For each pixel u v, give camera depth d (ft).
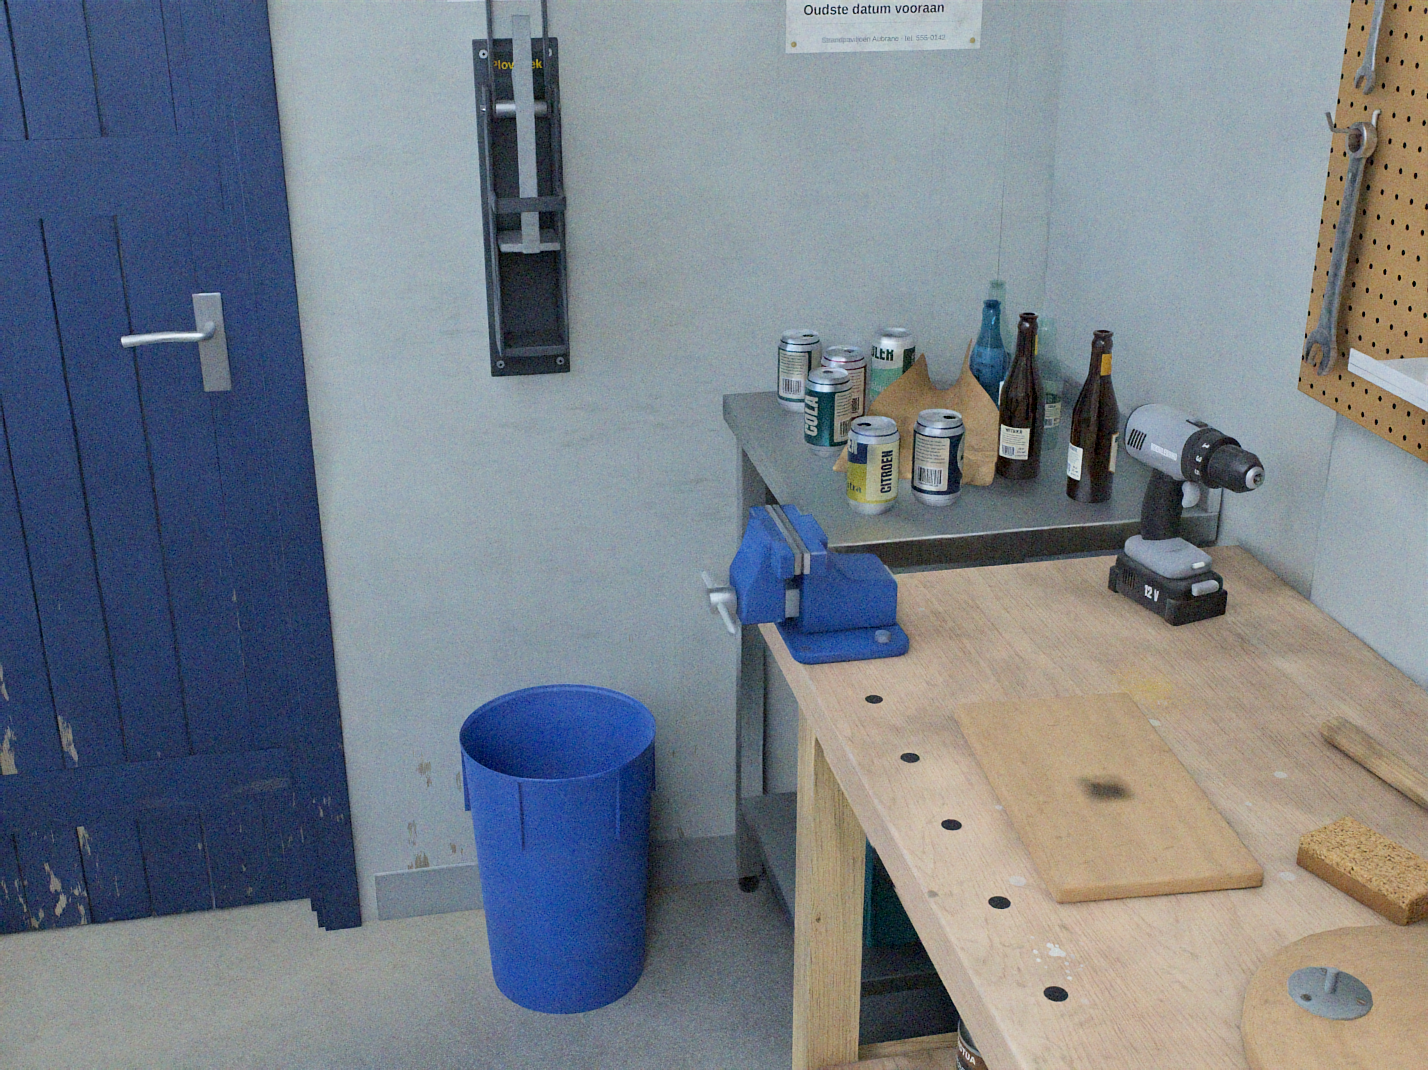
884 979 7.687
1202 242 6.887
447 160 7.715
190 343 8.040
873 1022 8.387
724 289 8.228
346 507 8.253
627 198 7.956
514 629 8.696
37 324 7.859
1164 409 6.056
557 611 8.707
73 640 8.487
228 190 7.713
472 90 7.619
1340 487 6.019
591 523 8.557
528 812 7.917
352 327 7.919
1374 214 5.522
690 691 9.054
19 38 7.378
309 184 7.628
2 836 8.817
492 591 8.588
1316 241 6.046
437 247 7.858
